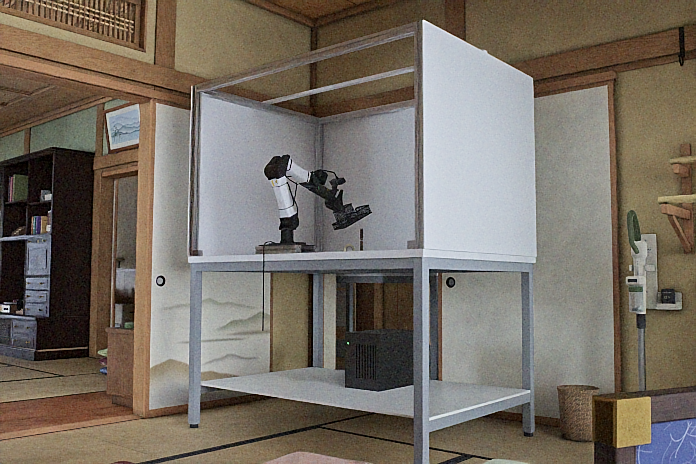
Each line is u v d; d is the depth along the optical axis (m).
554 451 3.147
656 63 3.482
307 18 5.039
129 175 6.932
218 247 3.886
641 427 0.390
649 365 3.427
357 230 4.322
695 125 3.348
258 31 4.715
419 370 2.743
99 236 6.990
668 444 0.401
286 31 4.920
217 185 3.900
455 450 3.177
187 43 4.260
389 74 3.578
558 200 3.760
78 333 6.922
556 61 3.820
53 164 6.817
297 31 5.005
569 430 3.363
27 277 7.063
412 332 3.660
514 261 3.365
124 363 4.226
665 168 3.432
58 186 6.834
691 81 3.371
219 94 3.899
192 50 4.287
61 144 7.673
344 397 3.242
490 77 3.248
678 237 3.229
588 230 3.639
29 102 7.442
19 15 3.459
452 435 3.494
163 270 4.013
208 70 4.375
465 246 2.997
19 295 7.645
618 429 0.382
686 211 3.273
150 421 3.796
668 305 3.300
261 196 4.157
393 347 3.524
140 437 3.400
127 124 6.642
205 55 4.362
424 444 2.720
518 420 3.835
